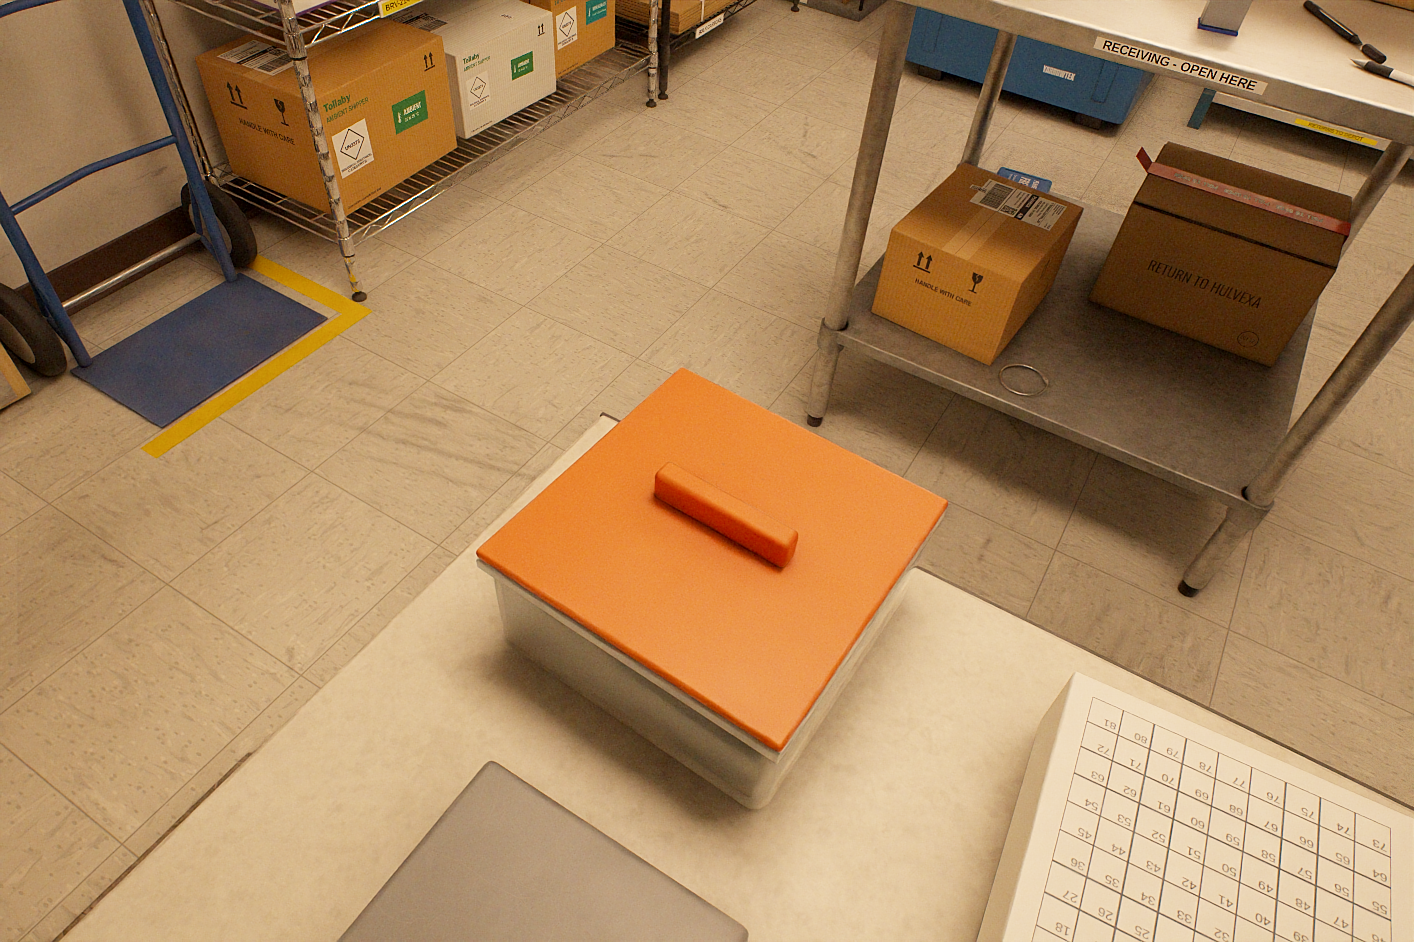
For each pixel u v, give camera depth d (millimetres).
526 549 398
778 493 429
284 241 2177
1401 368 2118
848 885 381
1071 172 2642
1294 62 1095
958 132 2763
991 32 2779
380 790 395
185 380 1831
